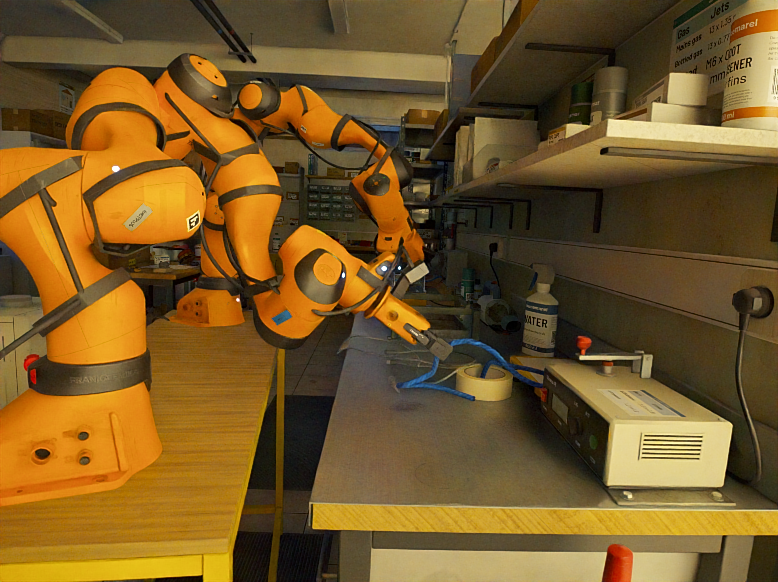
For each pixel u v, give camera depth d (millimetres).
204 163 872
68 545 460
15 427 537
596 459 637
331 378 3716
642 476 614
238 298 1480
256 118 1342
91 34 4617
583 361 1193
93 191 537
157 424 742
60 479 555
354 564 601
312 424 2852
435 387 975
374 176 1233
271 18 4110
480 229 2580
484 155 1446
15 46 4697
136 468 600
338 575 604
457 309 1424
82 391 562
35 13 4142
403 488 607
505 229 2071
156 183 568
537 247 1521
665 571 663
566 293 1376
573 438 713
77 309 548
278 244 6269
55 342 563
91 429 563
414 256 1400
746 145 549
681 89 628
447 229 2952
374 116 6381
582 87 1061
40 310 1751
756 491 631
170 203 576
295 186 6436
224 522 511
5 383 1666
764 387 657
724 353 738
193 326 1412
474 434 777
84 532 481
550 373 819
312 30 4340
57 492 536
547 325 1244
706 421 613
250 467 687
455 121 2005
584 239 1270
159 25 4347
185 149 864
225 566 488
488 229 2392
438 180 4546
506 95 1575
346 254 874
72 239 557
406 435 762
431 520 577
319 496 581
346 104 6346
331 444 719
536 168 854
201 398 858
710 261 721
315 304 772
